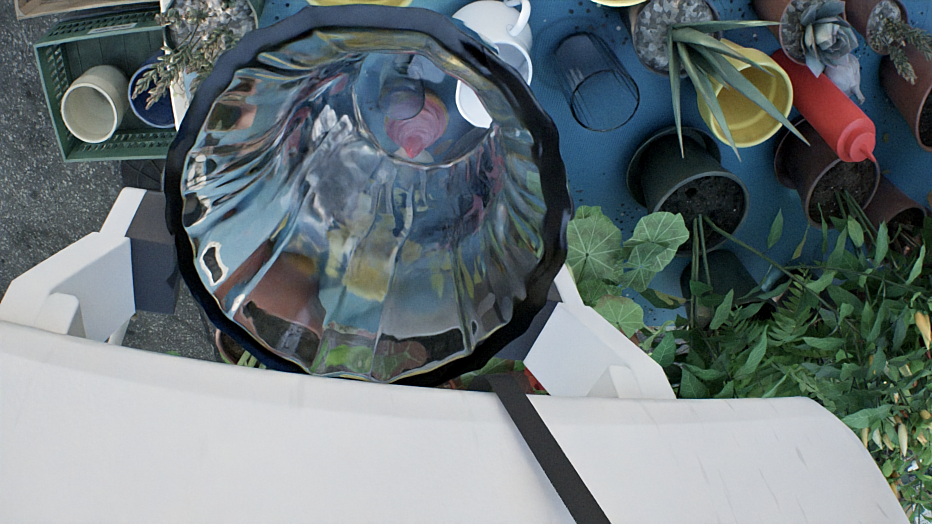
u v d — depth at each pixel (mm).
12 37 1047
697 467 74
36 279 67
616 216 716
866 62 552
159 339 1987
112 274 82
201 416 55
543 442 67
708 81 424
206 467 51
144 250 86
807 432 88
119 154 1025
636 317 425
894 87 526
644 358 103
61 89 935
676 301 557
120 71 957
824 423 92
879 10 438
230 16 412
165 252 87
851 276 486
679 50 427
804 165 583
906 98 502
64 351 54
